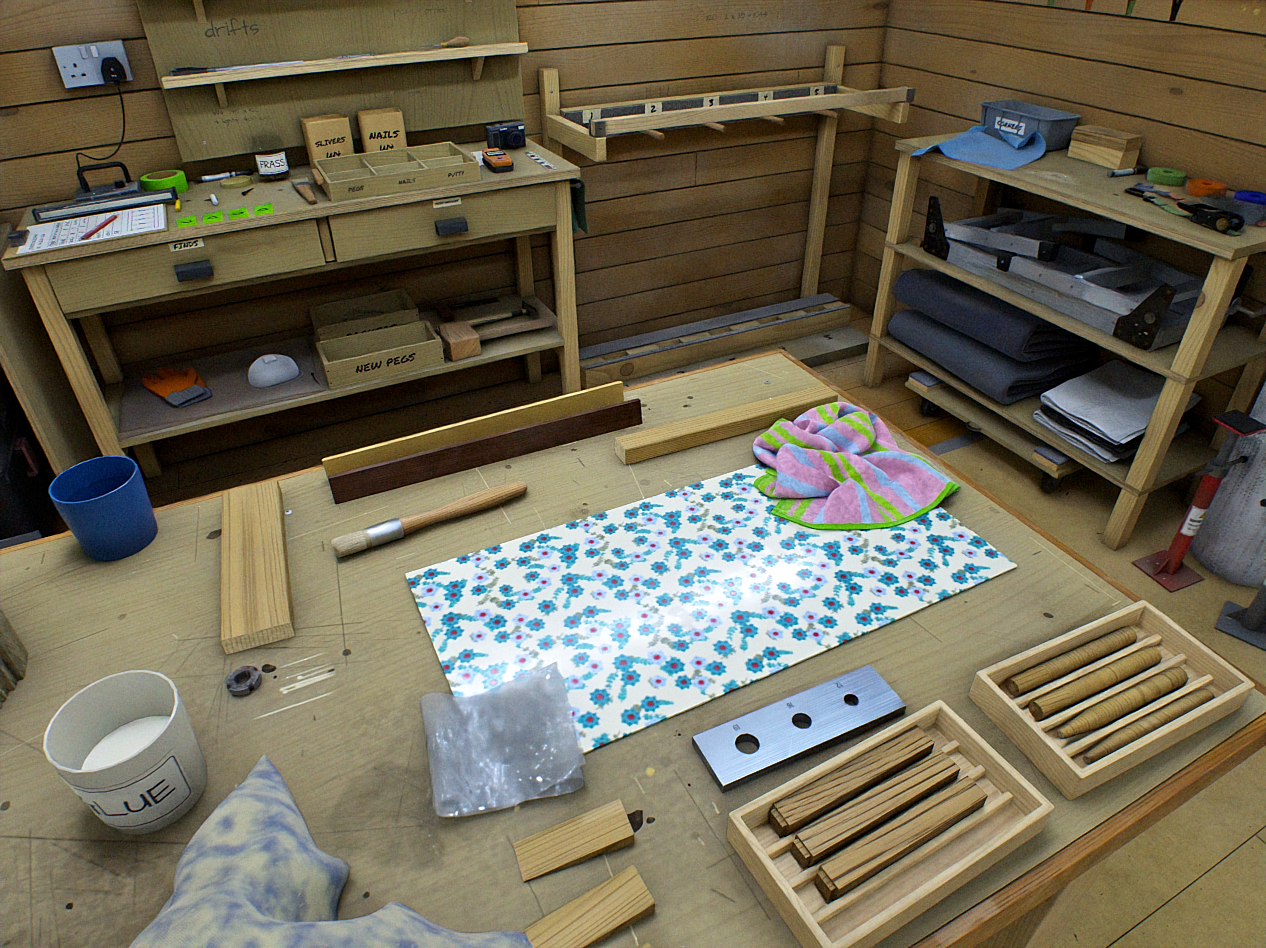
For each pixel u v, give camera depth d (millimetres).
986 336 2213
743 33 2497
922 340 2435
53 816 573
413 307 2277
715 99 2484
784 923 511
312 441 2481
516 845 556
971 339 2316
